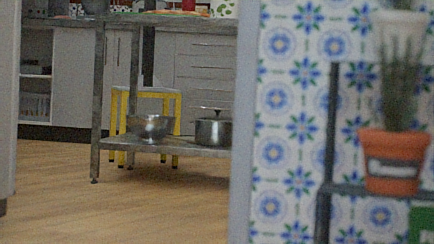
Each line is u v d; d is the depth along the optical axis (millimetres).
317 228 2189
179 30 6649
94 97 4890
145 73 5728
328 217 2563
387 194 2189
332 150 2550
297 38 2590
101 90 4897
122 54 6775
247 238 2648
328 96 2358
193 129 6703
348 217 2591
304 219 2616
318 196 2183
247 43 2615
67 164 5680
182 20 4768
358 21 2555
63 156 6080
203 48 6654
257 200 2639
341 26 2564
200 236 3661
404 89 2210
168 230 3750
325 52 2577
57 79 6884
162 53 6715
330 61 2362
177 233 3698
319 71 2583
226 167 5929
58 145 6734
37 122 6955
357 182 2581
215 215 4152
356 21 2556
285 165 2618
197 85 6678
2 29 3584
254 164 2635
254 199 2641
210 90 6621
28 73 7031
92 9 7023
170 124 5072
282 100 2608
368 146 2196
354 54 2562
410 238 2404
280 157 2619
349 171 2583
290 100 2604
